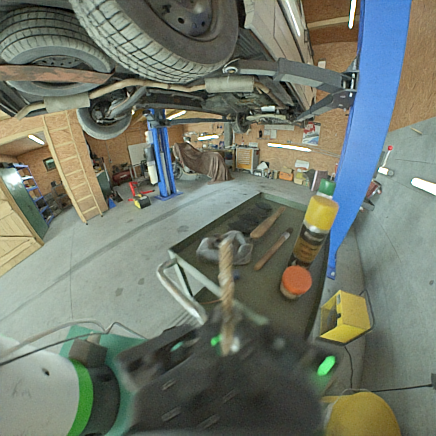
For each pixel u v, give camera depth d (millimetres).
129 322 826
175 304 992
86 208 2214
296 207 624
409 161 555
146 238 1712
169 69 265
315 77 438
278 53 456
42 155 2137
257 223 499
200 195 2883
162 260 1390
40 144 1822
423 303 267
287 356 61
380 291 659
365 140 528
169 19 145
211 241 384
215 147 4764
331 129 2504
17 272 979
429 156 334
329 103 694
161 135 2356
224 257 141
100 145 3599
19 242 1133
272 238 445
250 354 53
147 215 2258
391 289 548
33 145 1626
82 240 1710
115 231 1886
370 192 1196
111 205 2719
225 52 296
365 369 401
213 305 568
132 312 898
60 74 247
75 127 1415
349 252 1324
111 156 4131
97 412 77
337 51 1219
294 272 262
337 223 946
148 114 1237
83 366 117
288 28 359
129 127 4117
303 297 265
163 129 2232
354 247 1385
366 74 304
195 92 1335
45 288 902
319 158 3165
